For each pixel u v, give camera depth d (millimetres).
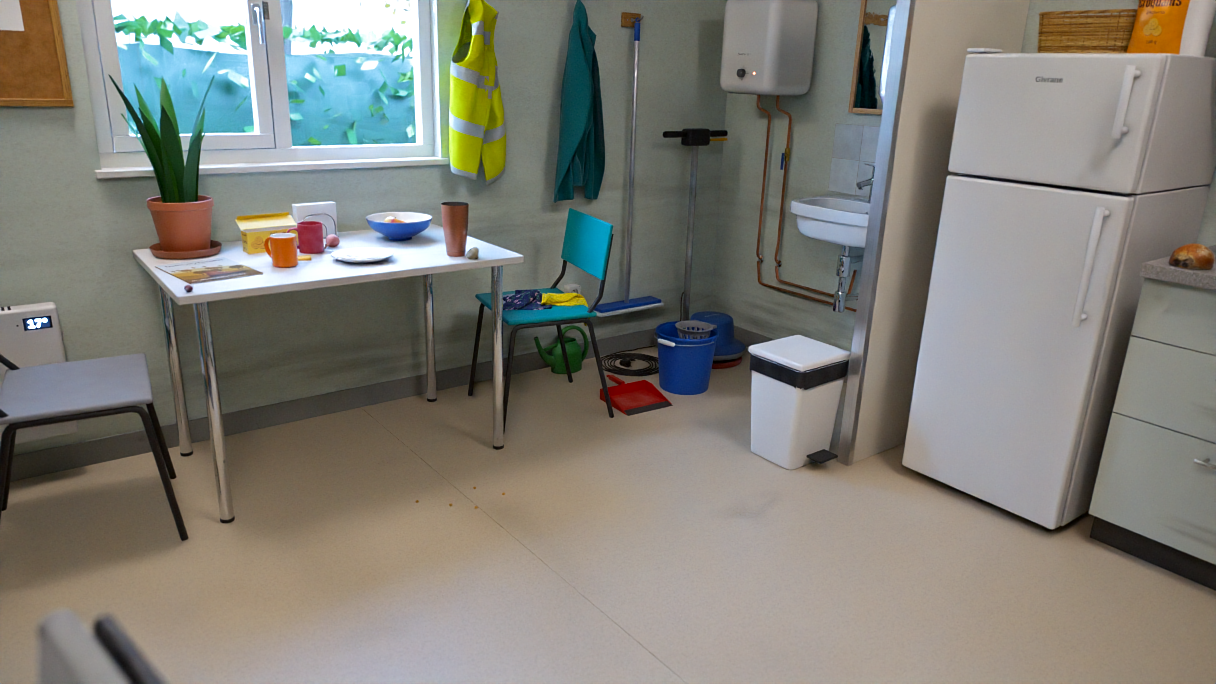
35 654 1978
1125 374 2432
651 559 2450
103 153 2734
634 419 3435
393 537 2519
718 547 2524
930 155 2882
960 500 2859
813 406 2985
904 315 3052
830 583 2363
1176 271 2255
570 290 3916
